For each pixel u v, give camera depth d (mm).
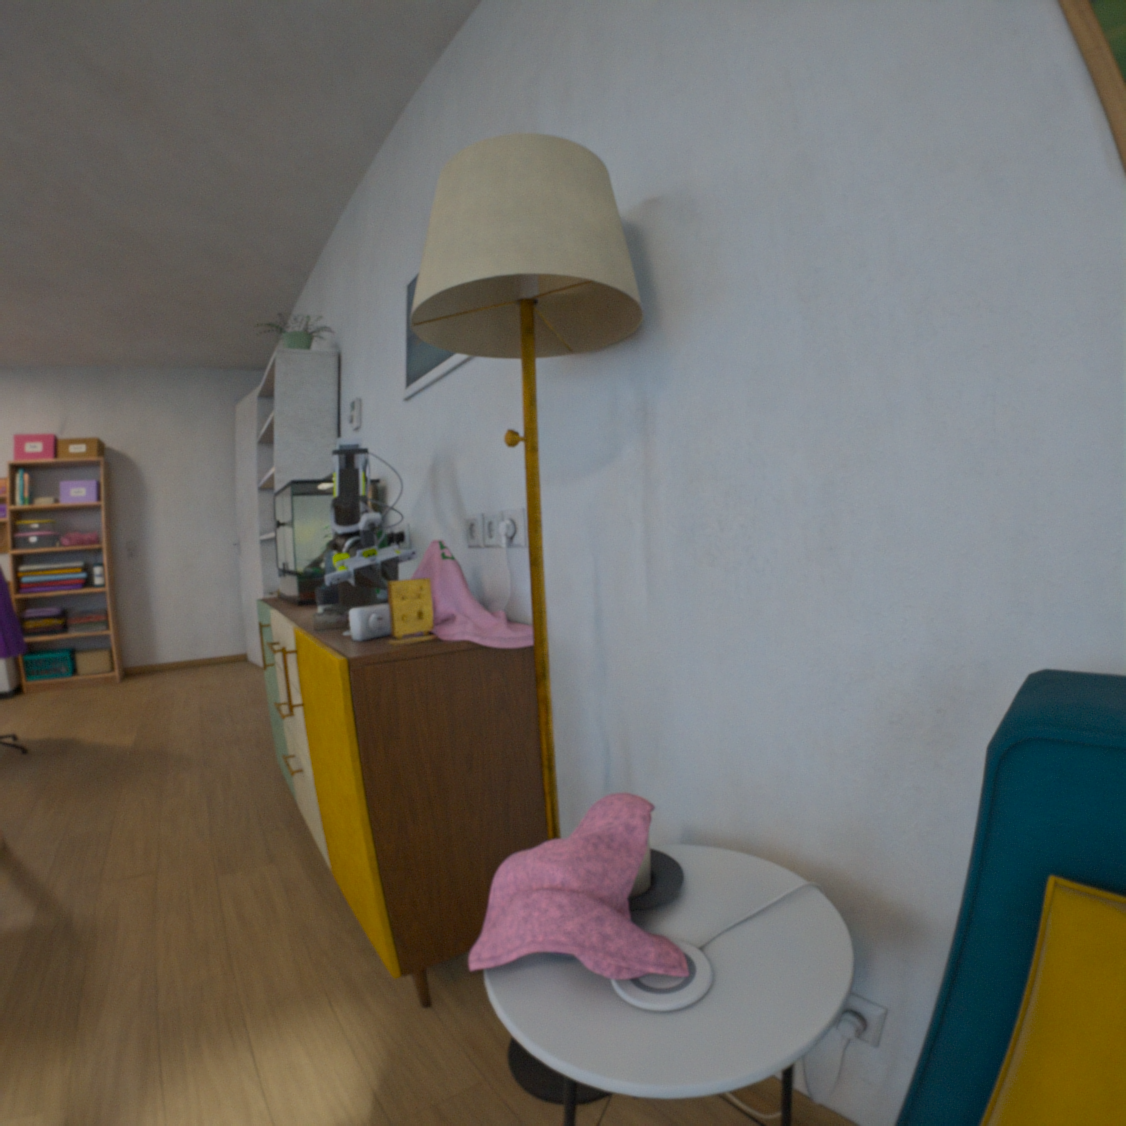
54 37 888
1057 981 197
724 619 767
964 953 302
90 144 1391
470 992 1012
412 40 1355
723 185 695
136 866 1329
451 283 633
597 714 1004
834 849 634
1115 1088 132
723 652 771
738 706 754
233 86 1371
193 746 2408
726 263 710
